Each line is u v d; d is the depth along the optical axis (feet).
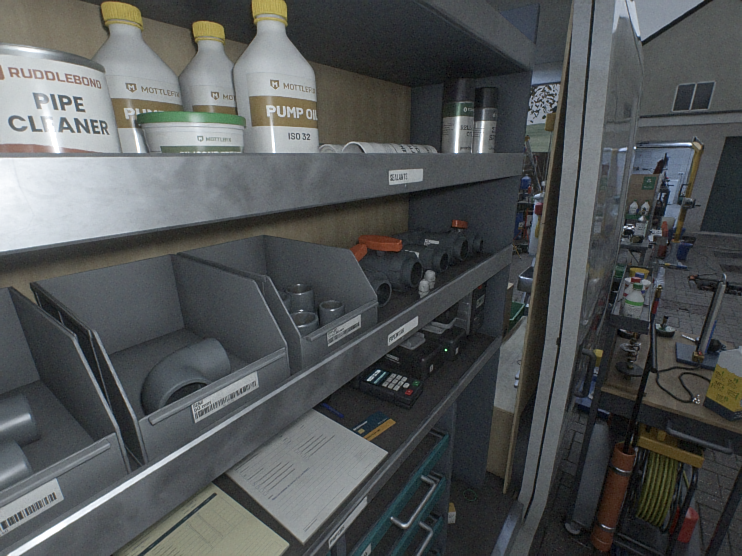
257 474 2.074
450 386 2.877
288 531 1.773
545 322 4.265
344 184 1.345
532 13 2.756
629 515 5.136
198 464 1.066
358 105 2.949
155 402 1.136
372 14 1.679
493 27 2.113
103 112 0.920
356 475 2.058
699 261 19.929
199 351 1.360
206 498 1.931
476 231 3.478
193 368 1.284
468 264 3.101
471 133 2.632
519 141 3.044
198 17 1.689
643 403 4.441
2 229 0.649
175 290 1.894
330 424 2.452
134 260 1.844
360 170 1.402
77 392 1.133
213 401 1.189
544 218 3.212
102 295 1.639
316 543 1.681
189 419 1.134
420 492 3.036
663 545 5.048
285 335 1.507
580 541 5.599
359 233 3.271
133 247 1.829
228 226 2.226
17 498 0.801
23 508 0.835
